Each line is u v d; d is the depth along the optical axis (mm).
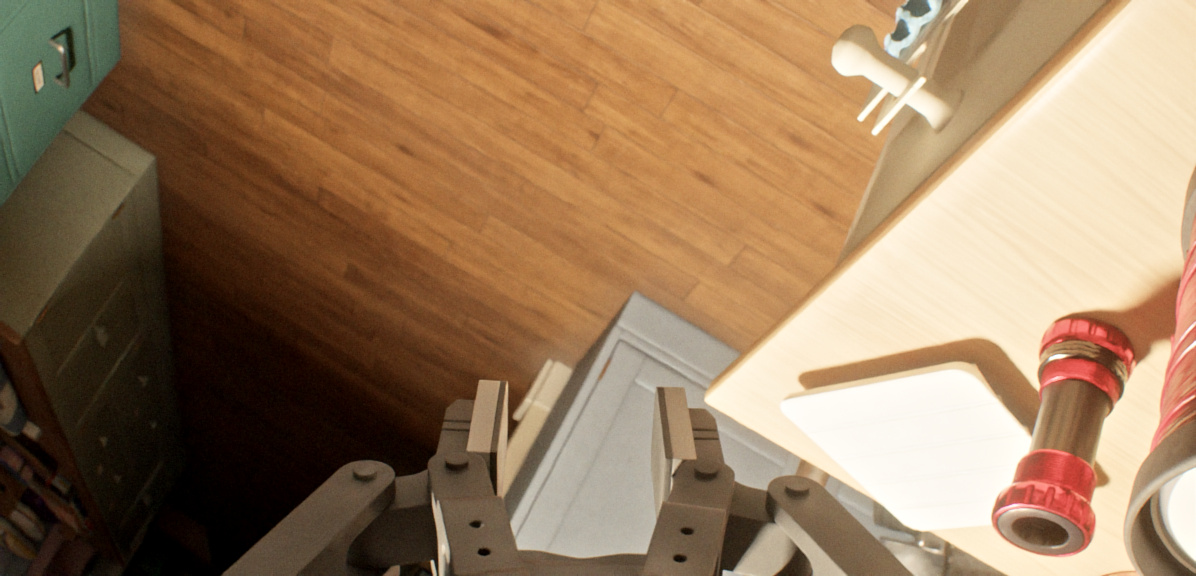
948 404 527
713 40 1555
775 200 1767
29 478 3181
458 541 206
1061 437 437
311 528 215
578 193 1974
